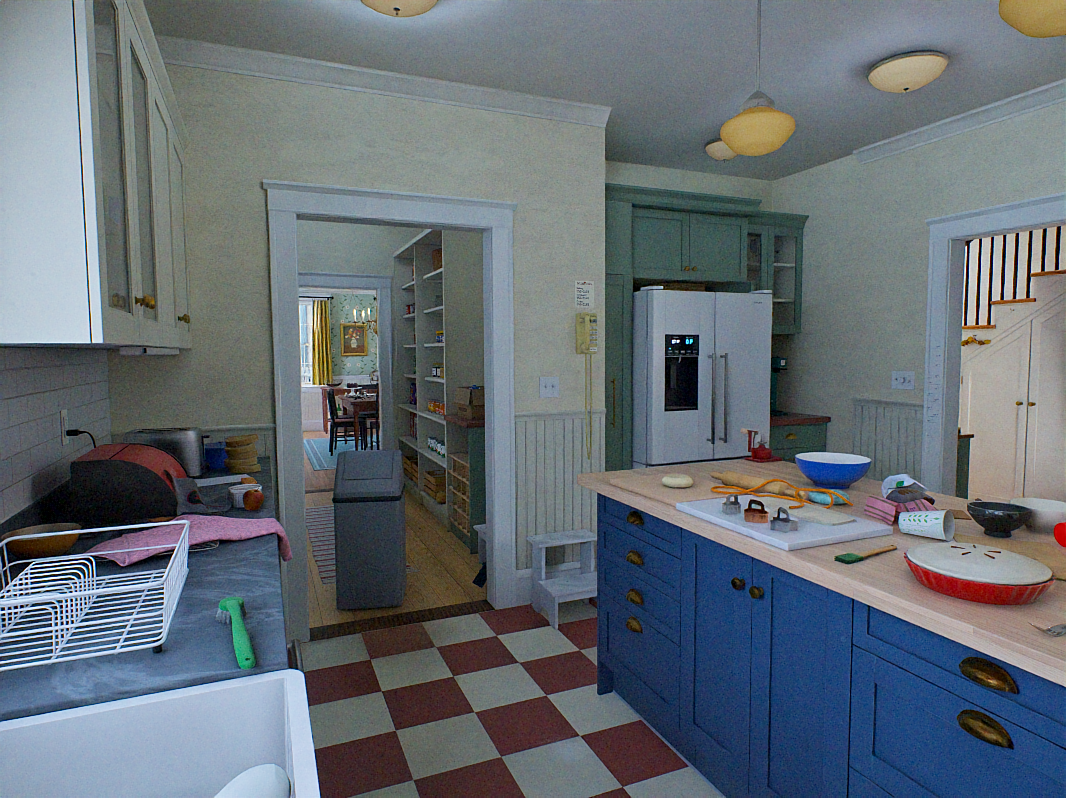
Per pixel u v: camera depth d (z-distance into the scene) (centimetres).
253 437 264.4
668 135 404.4
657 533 222.8
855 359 449.3
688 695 208.0
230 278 294.7
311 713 253.2
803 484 234.5
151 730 93.3
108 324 130.8
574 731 240.1
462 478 468.2
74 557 124.0
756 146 220.7
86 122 122.5
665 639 219.1
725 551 188.8
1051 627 112.2
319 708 256.7
